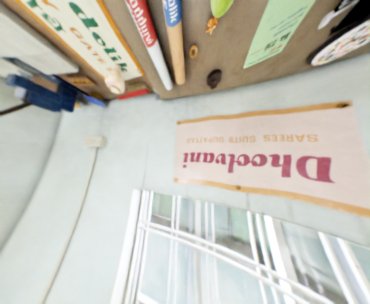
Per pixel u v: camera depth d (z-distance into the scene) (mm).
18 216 802
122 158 664
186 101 594
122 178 635
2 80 748
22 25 422
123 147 679
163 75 401
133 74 532
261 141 431
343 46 357
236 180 440
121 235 566
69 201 725
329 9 300
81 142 811
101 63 502
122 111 742
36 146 826
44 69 564
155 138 614
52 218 734
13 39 463
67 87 675
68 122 898
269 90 474
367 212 352
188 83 481
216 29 303
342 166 373
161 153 583
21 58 534
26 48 483
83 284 580
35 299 642
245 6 273
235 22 293
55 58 493
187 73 430
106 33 391
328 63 419
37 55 500
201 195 477
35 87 577
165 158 569
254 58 369
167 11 252
